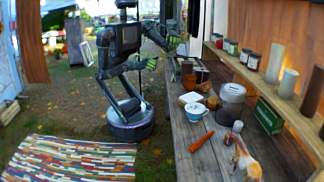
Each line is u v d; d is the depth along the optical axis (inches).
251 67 34.08
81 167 50.22
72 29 133.09
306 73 24.96
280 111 20.27
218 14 79.46
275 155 21.74
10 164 40.82
